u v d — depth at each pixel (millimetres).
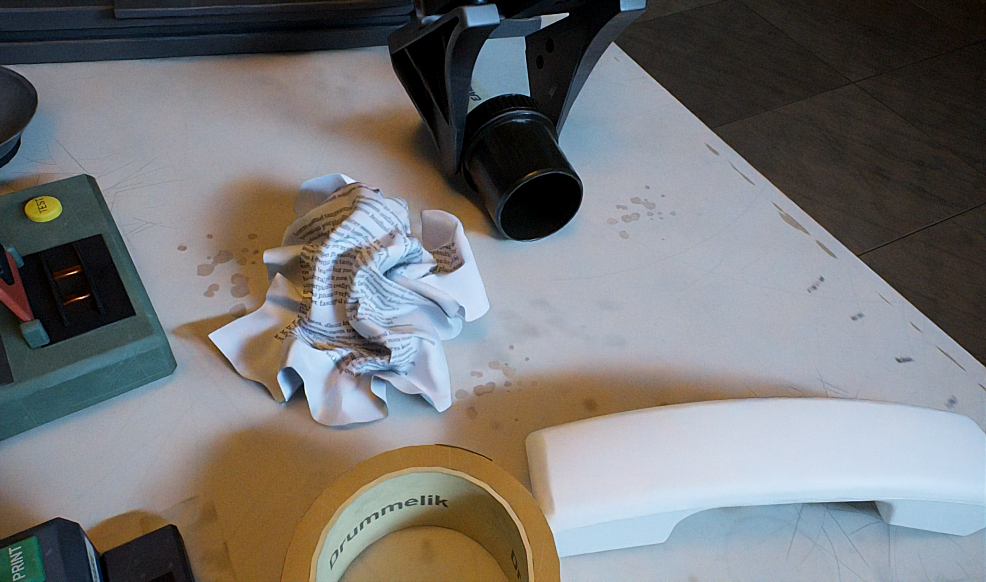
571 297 454
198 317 425
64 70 561
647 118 576
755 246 493
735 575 352
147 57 574
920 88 2011
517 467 378
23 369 357
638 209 509
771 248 493
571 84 477
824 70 2042
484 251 474
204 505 356
